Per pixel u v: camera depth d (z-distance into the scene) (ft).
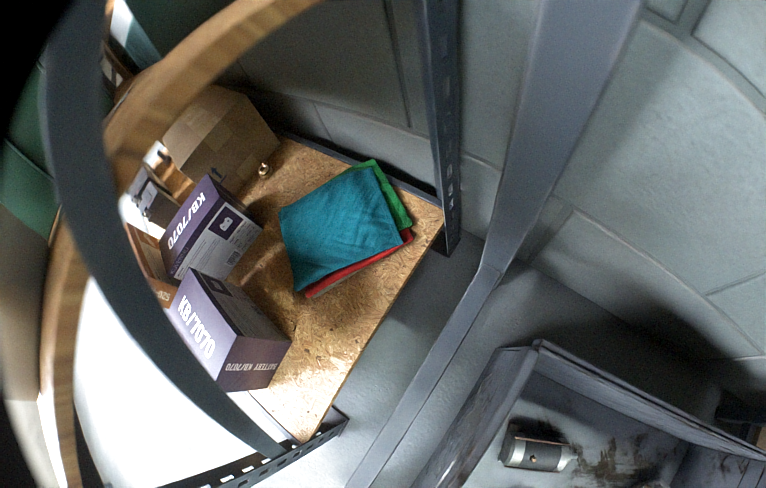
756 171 0.331
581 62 0.271
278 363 1.078
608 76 0.269
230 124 1.069
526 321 1.561
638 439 1.272
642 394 0.621
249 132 1.225
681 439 1.227
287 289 1.204
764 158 0.290
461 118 0.849
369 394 1.448
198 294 0.796
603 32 0.213
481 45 0.545
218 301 0.842
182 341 0.261
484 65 0.604
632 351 1.477
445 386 1.461
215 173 1.154
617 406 1.047
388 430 1.013
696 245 0.667
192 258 0.945
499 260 1.102
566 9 0.210
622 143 0.581
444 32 0.441
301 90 1.118
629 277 1.095
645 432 1.281
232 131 1.109
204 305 0.782
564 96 0.340
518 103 0.409
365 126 1.197
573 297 1.596
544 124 0.414
